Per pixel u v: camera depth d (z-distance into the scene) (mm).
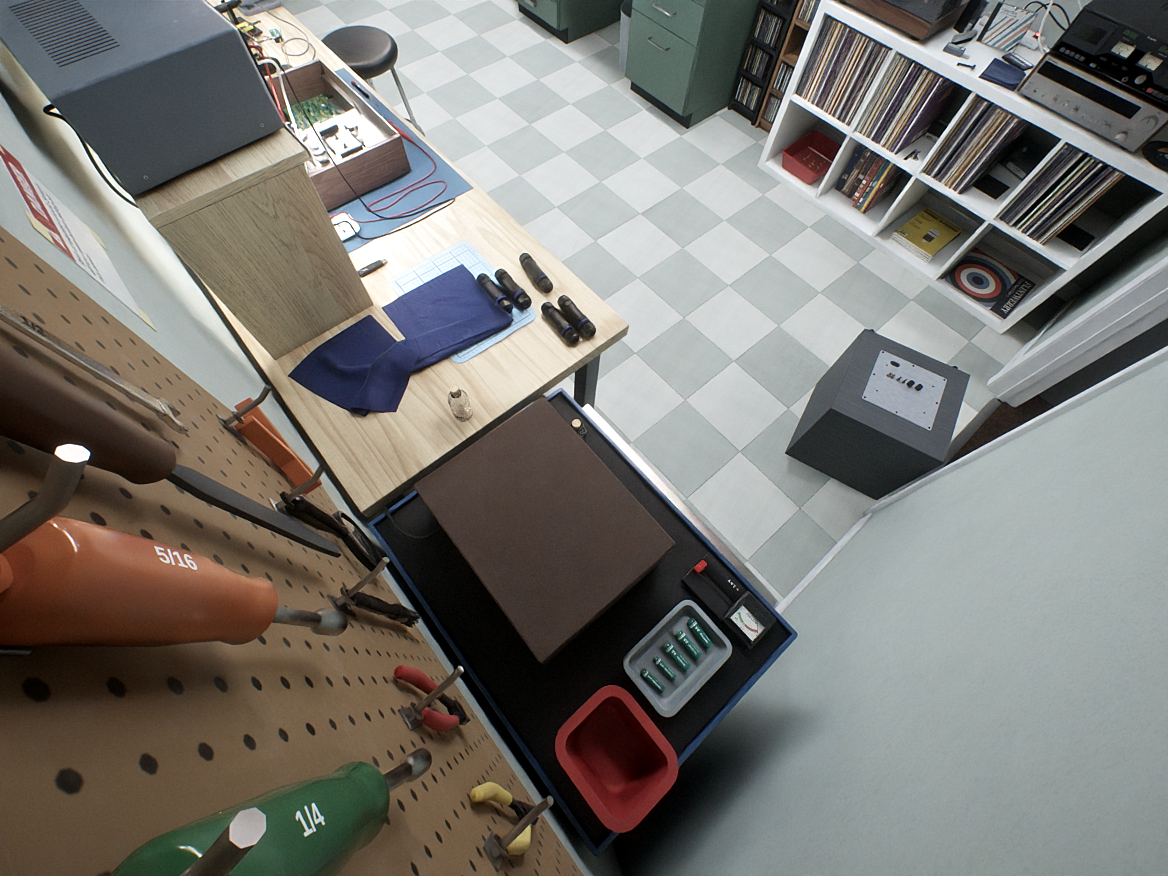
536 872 390
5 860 97
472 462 805
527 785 704
